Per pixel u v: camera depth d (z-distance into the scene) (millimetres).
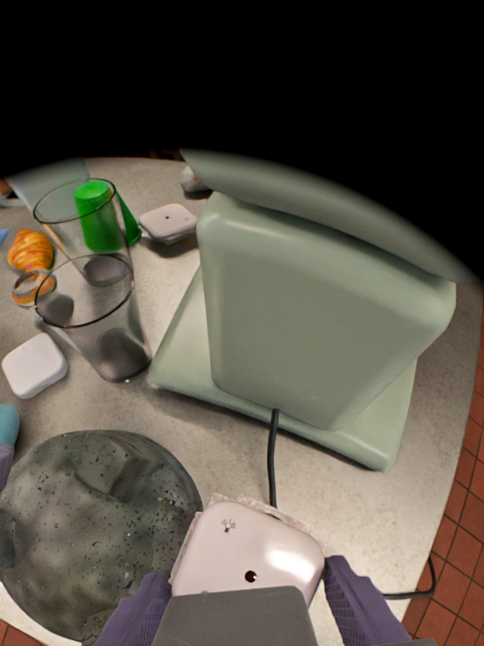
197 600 90
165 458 328
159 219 329
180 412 398
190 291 338
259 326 200
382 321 140
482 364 1042
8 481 312
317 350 200
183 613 85
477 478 1124
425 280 105
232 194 94
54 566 305
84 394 409
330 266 121
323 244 113
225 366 281
